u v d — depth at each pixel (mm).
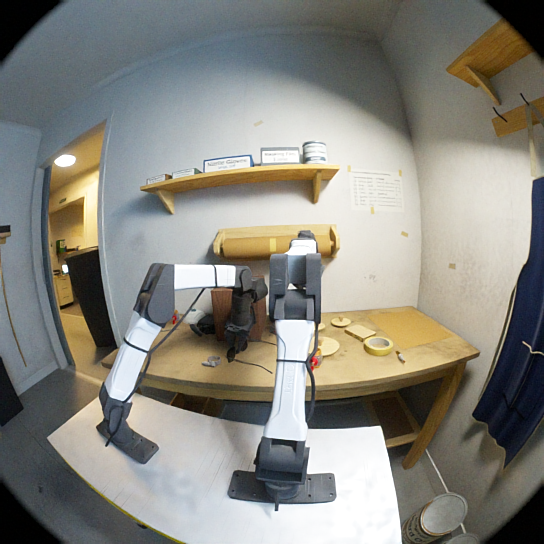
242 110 910
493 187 416
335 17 599
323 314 1027
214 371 591
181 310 1107
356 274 1017
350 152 918
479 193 496
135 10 309
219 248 932
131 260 1081
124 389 338
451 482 357
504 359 346
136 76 867
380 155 907
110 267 1099
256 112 909
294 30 756
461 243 647
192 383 540
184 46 799
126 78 868
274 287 374
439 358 518
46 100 593
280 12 598
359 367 568
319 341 693
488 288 496
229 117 920
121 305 1136
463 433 452
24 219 1026
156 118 931
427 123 690
